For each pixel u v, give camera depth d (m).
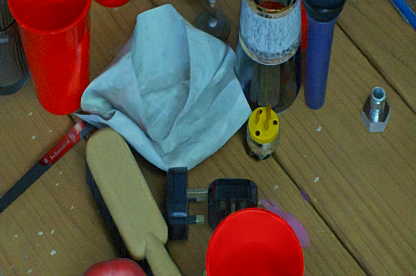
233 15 1.489
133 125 1.335
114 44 1.470
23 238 1.351
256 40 1.327
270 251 1.234
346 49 1.465
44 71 1.362
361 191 1.376
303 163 1.393
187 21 1.427
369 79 1.445
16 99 1.435
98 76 1.387
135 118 1.378
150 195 1.307
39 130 1.415
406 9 1.479
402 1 1.484
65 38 1.321
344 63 1.456
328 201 1.370
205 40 1.404
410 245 1.345
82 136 1.398
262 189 1.377
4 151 1.403
